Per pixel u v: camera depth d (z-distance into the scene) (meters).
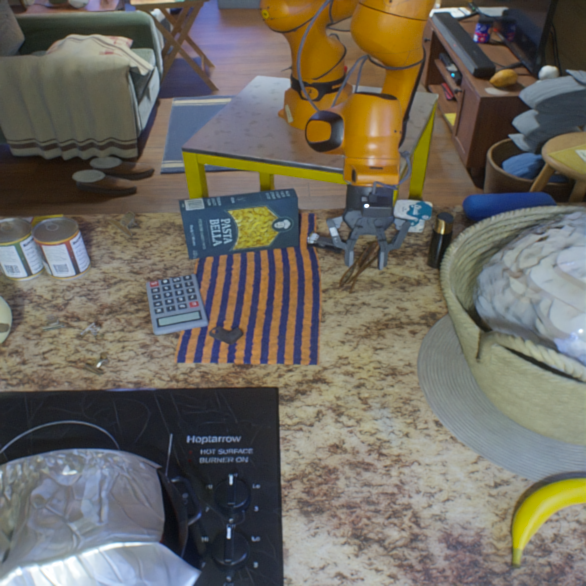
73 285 1.152
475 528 0.763
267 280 1.139
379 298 1.096
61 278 1.159
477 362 0.772
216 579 0.721
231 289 1.122
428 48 3.454
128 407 0.920
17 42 3.238
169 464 0.842
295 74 1.481
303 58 1.430
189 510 0.789
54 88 2.811
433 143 3.220
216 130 1.558
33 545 0.644
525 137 2.457
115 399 0.933
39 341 1.040
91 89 2.787
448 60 3.329
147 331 1.050
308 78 1.461
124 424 0.897
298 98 1.512
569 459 0.830
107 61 2.773
